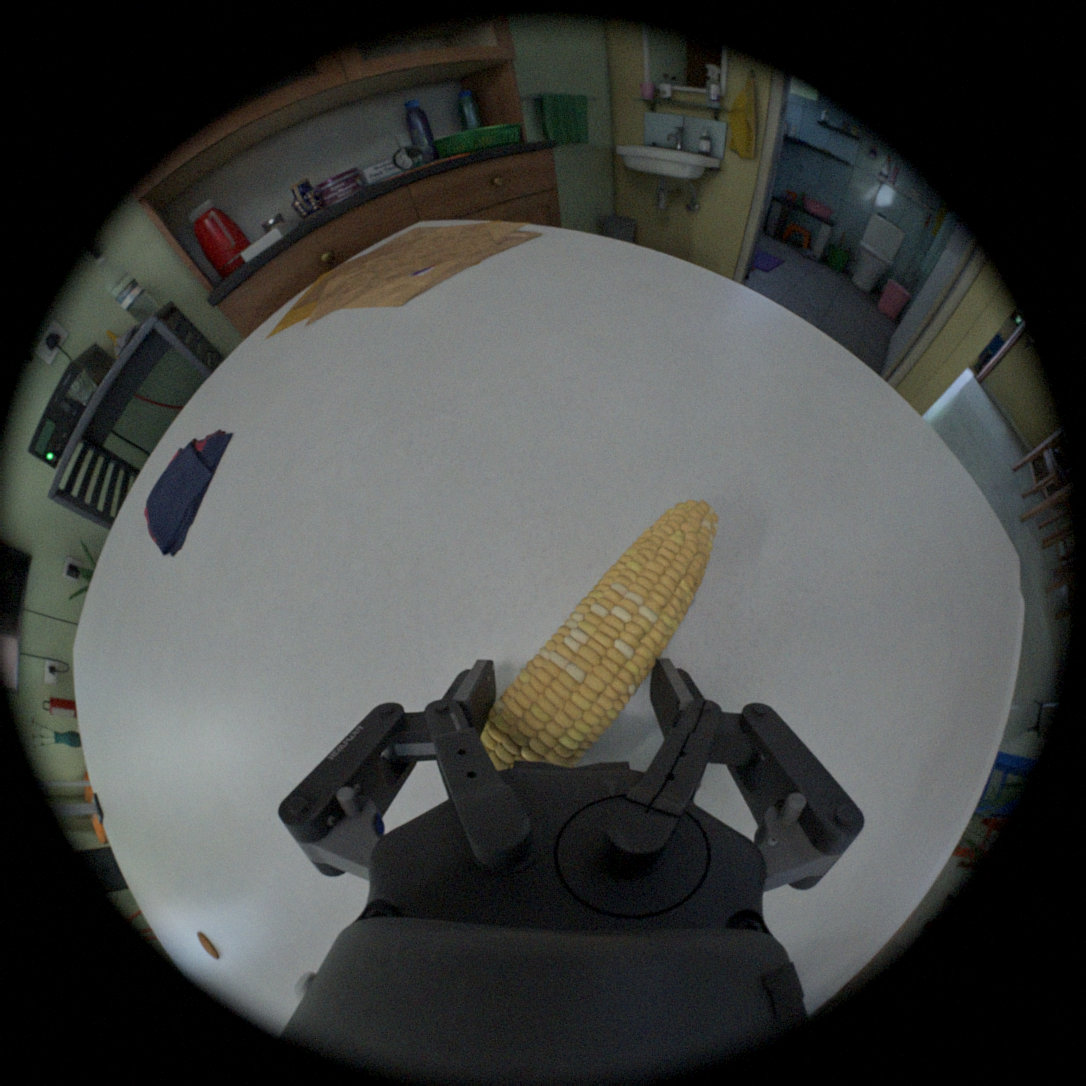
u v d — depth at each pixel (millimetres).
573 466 201
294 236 392
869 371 204
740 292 257
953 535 138
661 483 190
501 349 250
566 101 488
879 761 109
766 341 225
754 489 181
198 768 162
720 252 1118
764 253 1529
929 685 113
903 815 84
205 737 172
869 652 135
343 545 207
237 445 281
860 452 178
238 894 115
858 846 89
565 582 179
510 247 339
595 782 67
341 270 437
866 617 142
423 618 183
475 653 173
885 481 167
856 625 142
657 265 286
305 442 252
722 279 269
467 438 220
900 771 100
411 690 170
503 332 259
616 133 751
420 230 456
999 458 698
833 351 216
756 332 231
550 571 182
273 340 375
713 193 824
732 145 505
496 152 481
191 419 362
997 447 721
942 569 134
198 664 195
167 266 296
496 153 484
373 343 290
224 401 339
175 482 251
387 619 185
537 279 292
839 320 1198
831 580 155
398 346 278
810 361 213
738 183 688
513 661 169
